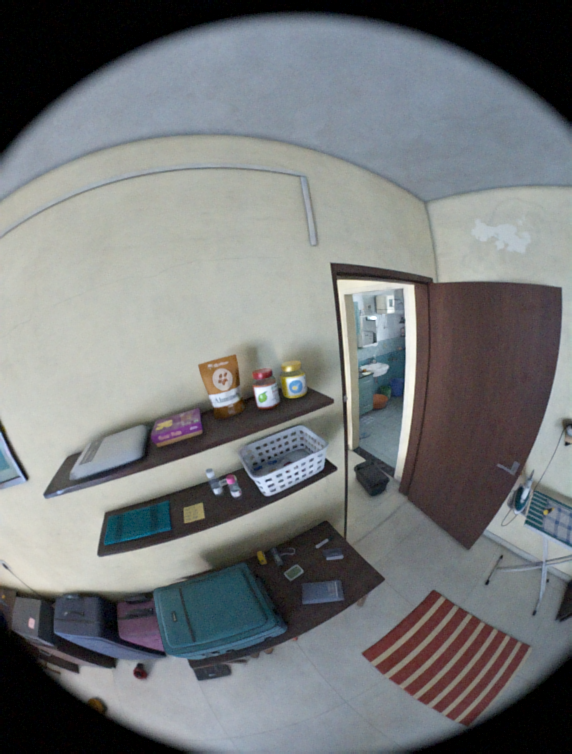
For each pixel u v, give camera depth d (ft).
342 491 4.014
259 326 2.353
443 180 2.162
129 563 2.025
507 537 3.186
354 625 2.807
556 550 1.584
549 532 1.457
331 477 3.694
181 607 1.586
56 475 1.102
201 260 1.818
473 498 3.762
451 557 3.779
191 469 2.345
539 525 1.730
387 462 8.321
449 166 1.670
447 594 2.819
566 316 1.647
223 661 1.174
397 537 5.014
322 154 1.933
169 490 2.241
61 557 1.261
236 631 1.386
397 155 1.781
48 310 1.047
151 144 0.901
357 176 2.322
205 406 2.270
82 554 1.531
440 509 4.861
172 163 1.184
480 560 3.259
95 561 1.666
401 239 3.133
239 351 2.315
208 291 1.961
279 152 1.681
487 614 1.721
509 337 2.561
